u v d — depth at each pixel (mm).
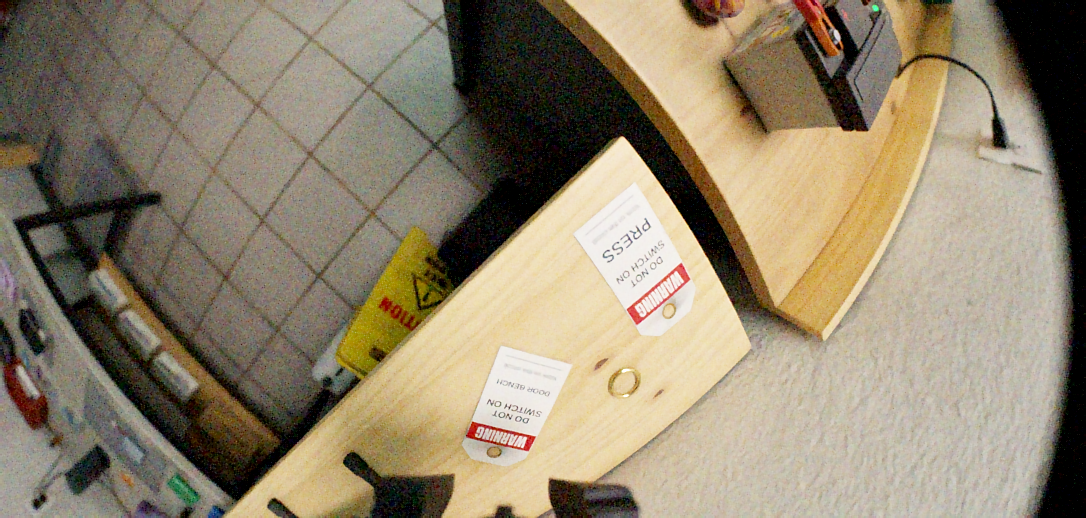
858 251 209
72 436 680
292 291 1286
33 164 1083
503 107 1037
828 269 242
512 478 374
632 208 273
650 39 223
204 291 1313
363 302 1281
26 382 600
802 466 182
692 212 456
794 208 253
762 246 271
